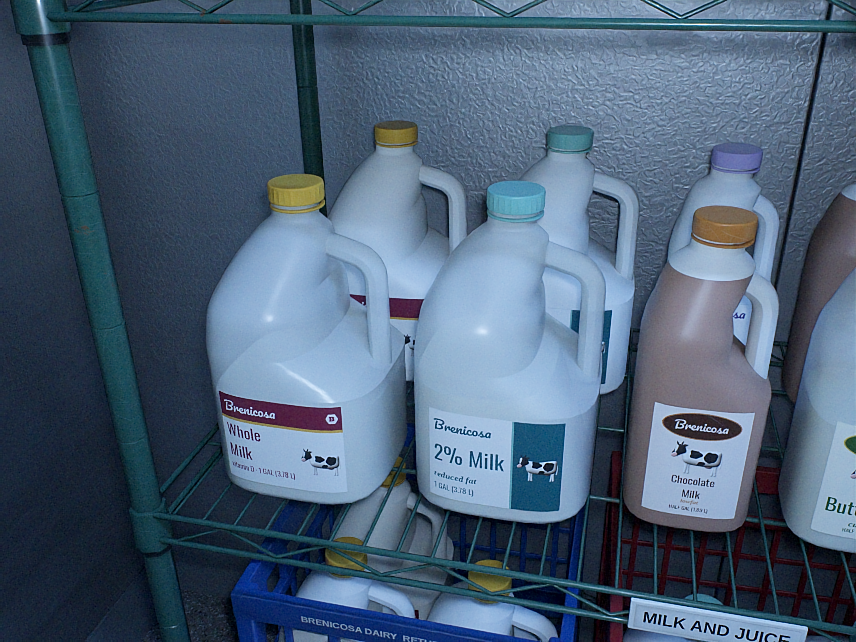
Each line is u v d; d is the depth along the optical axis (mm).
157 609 727
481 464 633
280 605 772
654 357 590
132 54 1026
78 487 1160
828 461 591
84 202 554
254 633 801
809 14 824
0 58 942
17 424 1028
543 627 812
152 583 712
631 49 880
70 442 1133
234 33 981
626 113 911
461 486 648
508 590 618
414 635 745
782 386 1010
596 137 931
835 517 606
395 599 846
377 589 849
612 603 764
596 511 1163
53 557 1122
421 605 973
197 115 1041
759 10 834
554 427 606
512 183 618
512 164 969
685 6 849
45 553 1105
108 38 1024
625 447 751
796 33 835
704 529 638
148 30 1006
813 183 895
